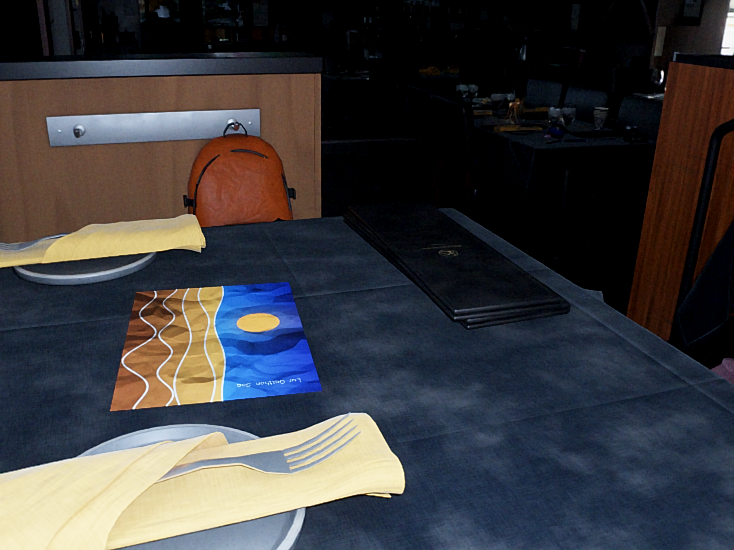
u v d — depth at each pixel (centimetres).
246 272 79.5
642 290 276.1
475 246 82.0
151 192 167.0
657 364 60.5
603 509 42.7
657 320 269.4
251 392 55.0
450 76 682.7
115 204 165.2
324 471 41.2
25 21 301.7
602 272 386.4
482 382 57.2
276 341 63.4
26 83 149.1
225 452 42.8
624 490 44.4
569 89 460.6
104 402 53.1
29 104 150.9
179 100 161.2
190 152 166.5
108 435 49.0
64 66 150.1
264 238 91.1
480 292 68.8
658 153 259.2
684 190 248.5
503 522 41.5
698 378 58.3
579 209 508.0
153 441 46.4
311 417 51.9
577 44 962.1
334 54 736.4
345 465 41.2
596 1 911.8
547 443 49.2
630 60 781.8
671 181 254.3
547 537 40.3
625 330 67.0
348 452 42.2
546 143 346.7
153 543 37.7
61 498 36.2
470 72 626.2
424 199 524.8
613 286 367.0
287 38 938.4
